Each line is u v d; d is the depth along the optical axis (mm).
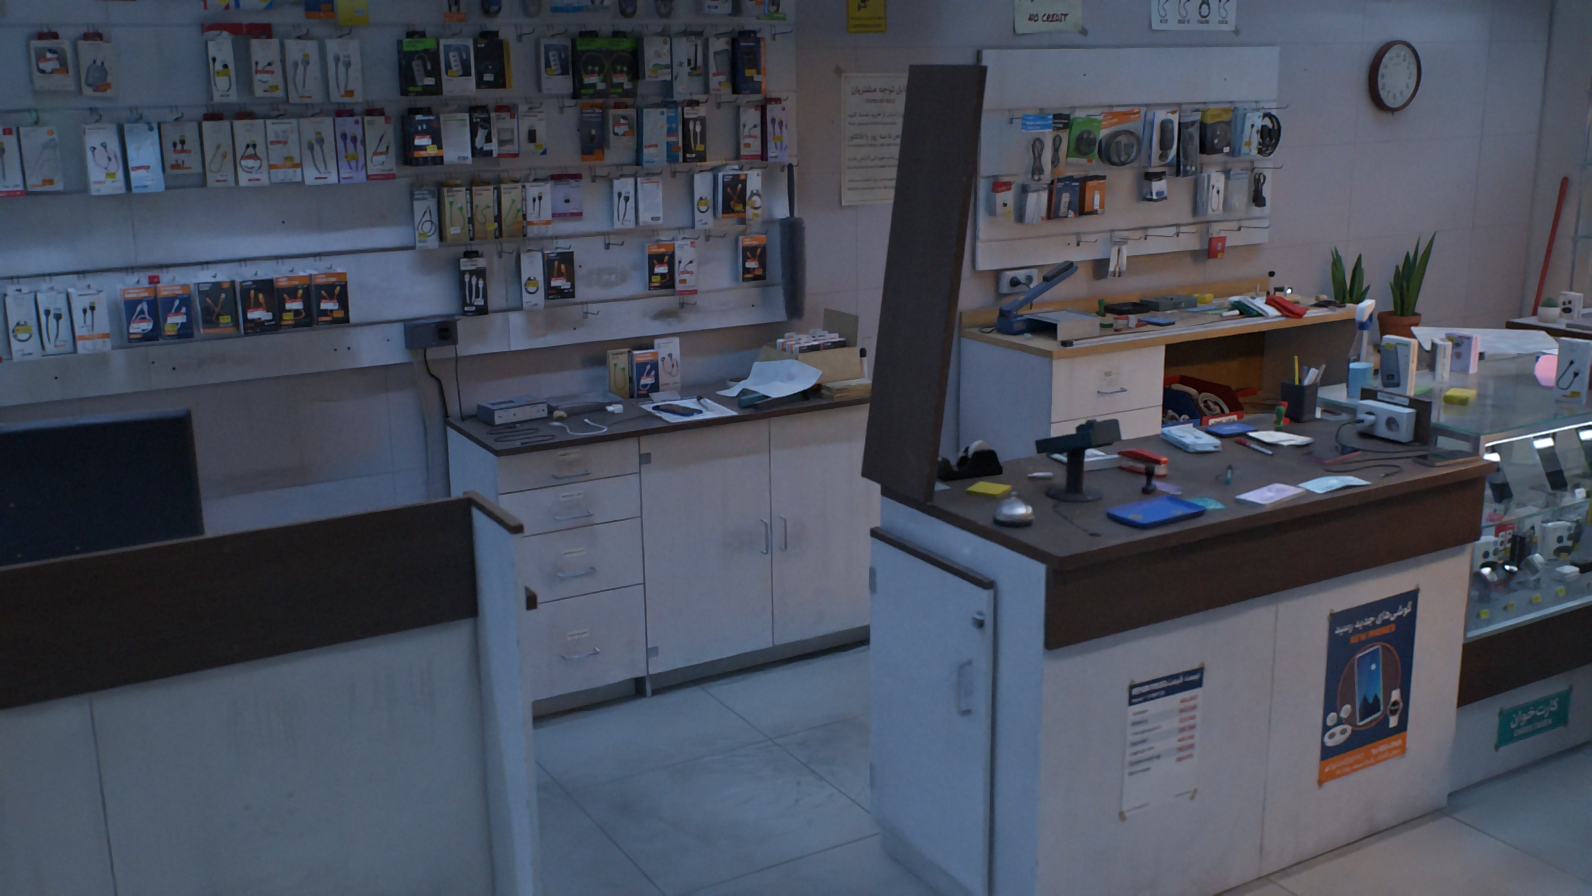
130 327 3854
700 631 4564
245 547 2758
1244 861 3462
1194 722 3280
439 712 3038
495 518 2844
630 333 4690
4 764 2644
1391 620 3554
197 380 4074
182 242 3986
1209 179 5675
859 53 4934
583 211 4532
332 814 2967
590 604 4358
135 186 3823
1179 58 5583
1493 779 3969
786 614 4711
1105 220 5561
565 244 4524
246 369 4133
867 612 4868
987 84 5175
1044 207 5349
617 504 4337
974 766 3222
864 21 4918
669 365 4738
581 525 4293
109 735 2723
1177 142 5661
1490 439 3641
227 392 4149
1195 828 3353
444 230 4284
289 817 2924
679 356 4753
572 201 4498
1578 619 3988
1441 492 3522
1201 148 5695
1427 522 3519
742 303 4867
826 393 4653
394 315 4308
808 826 3765
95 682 2674
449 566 2965
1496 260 6798
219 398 4141
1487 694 3848
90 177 3770
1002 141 5255
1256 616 3314
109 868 2771
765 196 4831
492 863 3165
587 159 4497
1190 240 5794
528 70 4361
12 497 2882
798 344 4781
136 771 2760
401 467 4438
